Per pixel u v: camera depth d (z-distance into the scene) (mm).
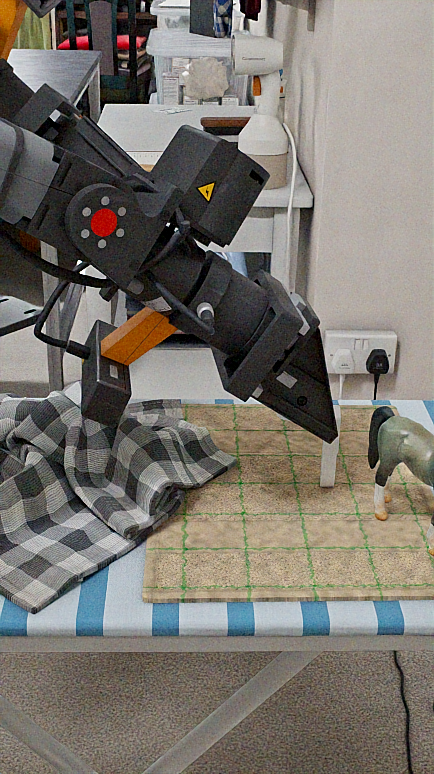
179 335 2679
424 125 1860
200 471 796
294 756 1646
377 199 1921
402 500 777
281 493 782
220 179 665
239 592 668
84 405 674
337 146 1872
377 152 1880
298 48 2304
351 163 1888
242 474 806
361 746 1669
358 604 666
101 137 710
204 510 757
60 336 2570
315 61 2004
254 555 707
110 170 714
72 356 3069
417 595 669
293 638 659
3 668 1819
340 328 2041
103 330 758
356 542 724
